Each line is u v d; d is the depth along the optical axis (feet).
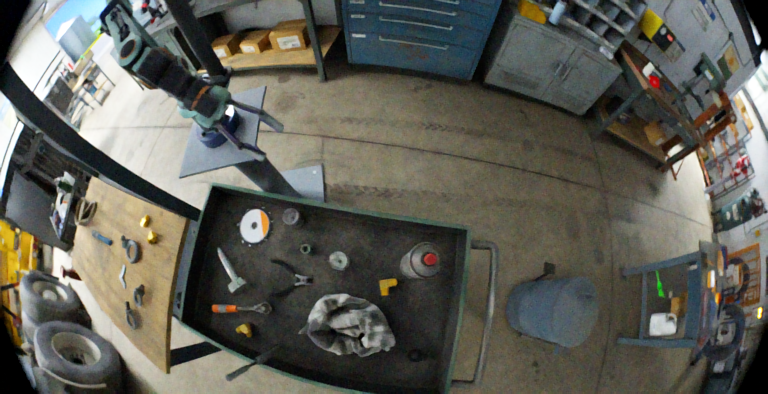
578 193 4.931
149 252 1.411
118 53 0.392
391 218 1.704
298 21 5.171
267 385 3.193
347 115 5.520
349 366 1.446
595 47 3.674
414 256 1.239
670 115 3.152
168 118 5.635
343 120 5.460
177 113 5.697
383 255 1.786
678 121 3.081
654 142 4.922
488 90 6.071
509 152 5.278
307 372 1.348
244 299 1.592
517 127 5.600
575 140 5.603
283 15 5.852
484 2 3.456
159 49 0.505
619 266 4.144
